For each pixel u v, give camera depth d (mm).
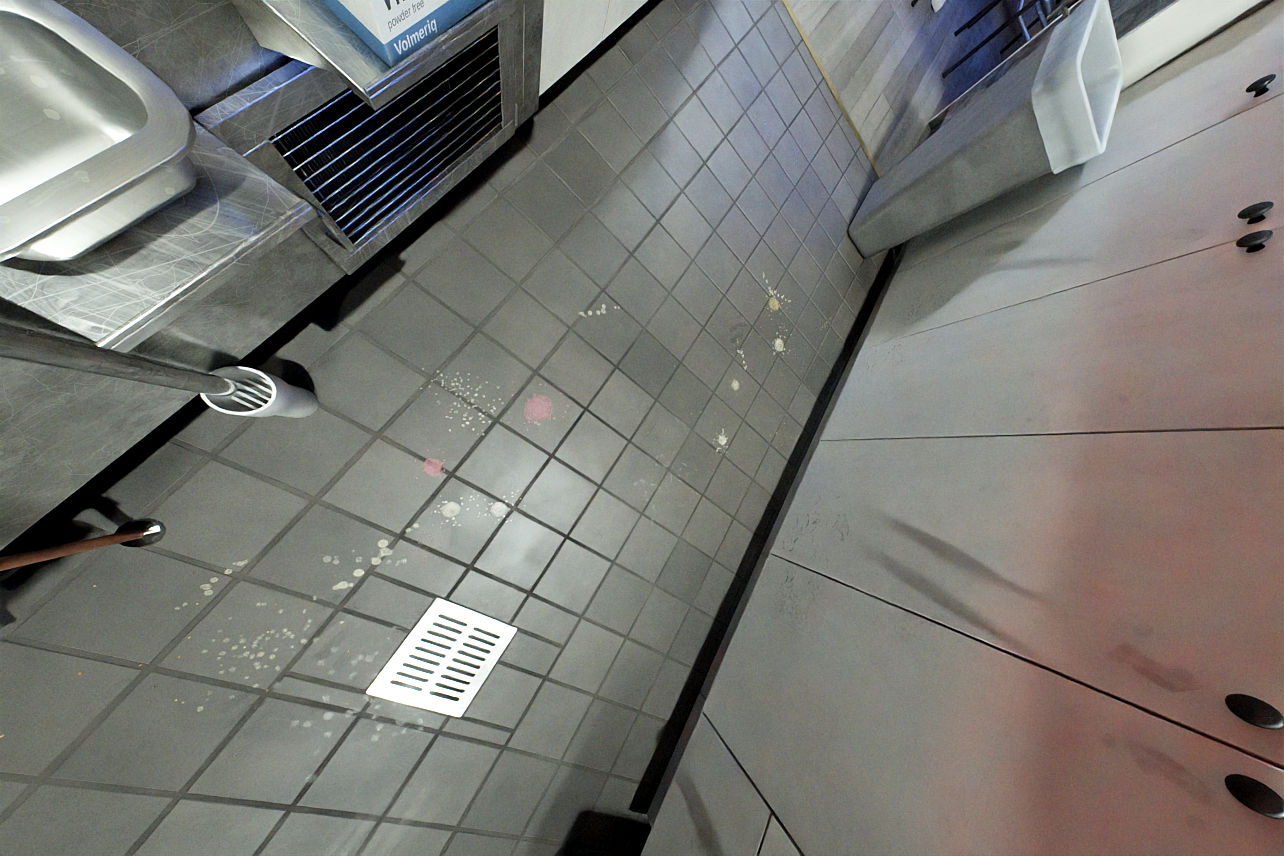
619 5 762
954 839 465
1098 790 410
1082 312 737
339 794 621
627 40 941
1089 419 618
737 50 1132
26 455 369
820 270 1306
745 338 1115
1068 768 432
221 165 270
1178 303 625
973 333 913
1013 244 994
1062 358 712
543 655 786
